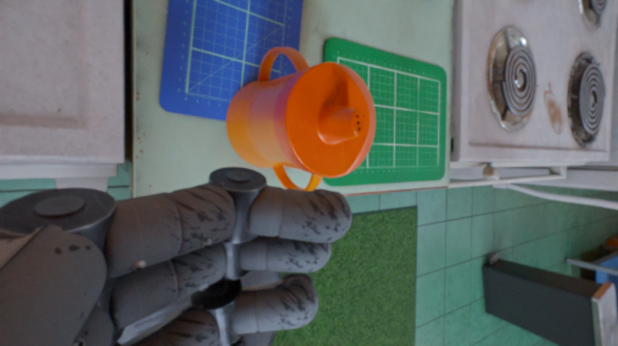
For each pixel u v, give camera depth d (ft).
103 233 0.166
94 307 0.192
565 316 6.281
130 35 0.912
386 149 1.364
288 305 0.275
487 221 7.674
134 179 0.842
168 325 0.247
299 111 0.693
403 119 1.422
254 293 0.281
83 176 0.901
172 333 0.244
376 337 5.576
